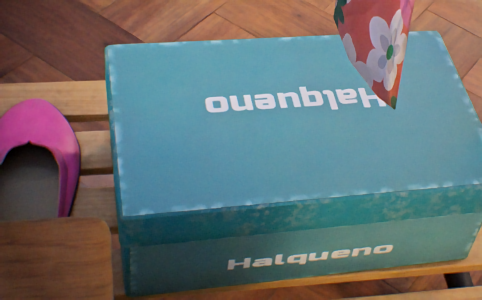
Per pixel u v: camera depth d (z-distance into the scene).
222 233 0.711
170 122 0.744
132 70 0.780
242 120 0.757
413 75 0.827
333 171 0.732
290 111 0.772
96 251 0.334
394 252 0.796
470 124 0.793
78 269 0.327
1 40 1.187
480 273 1.034
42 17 1.229
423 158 0.756
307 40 0.840
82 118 0.897
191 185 0.701
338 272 0.800
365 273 0.809
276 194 0.707
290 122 0.763
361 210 0.730
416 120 0.786
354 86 0.805
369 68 0.444
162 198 0.689
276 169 0.725
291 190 0.712
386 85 0.441
